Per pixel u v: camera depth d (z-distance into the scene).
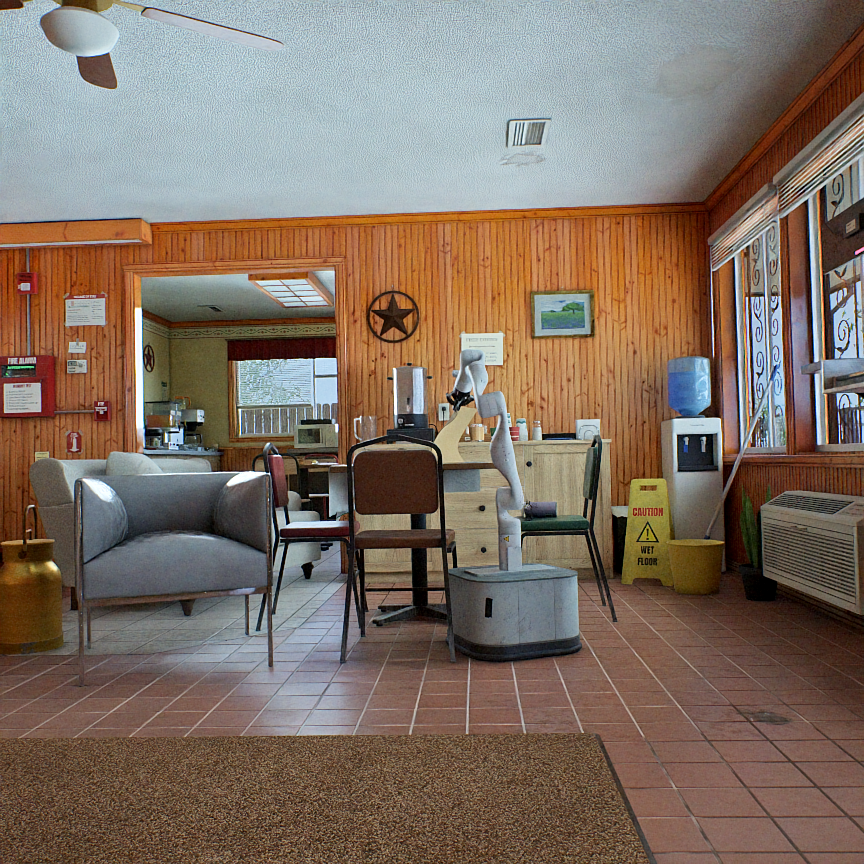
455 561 3.608
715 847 1.636
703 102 4.075
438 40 3.409
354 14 3.195
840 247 3.886
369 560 5.278
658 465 5.704
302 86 3.796
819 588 3.539
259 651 3.443
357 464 3.274
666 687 2.765
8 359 5.829
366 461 3.270
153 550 3.095
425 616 4.056
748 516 4.353
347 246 5.843
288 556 5.143
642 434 5.717
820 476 3.994
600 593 4.285
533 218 5.779
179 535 3.237
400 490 3.271
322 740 2.297
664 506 5.017
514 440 5.346
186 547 3.137
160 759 2.179
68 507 4.509
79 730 2.463
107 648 3.570
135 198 5.326
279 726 2.459
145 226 5.795
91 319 5.912
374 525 5.282
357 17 3.217
